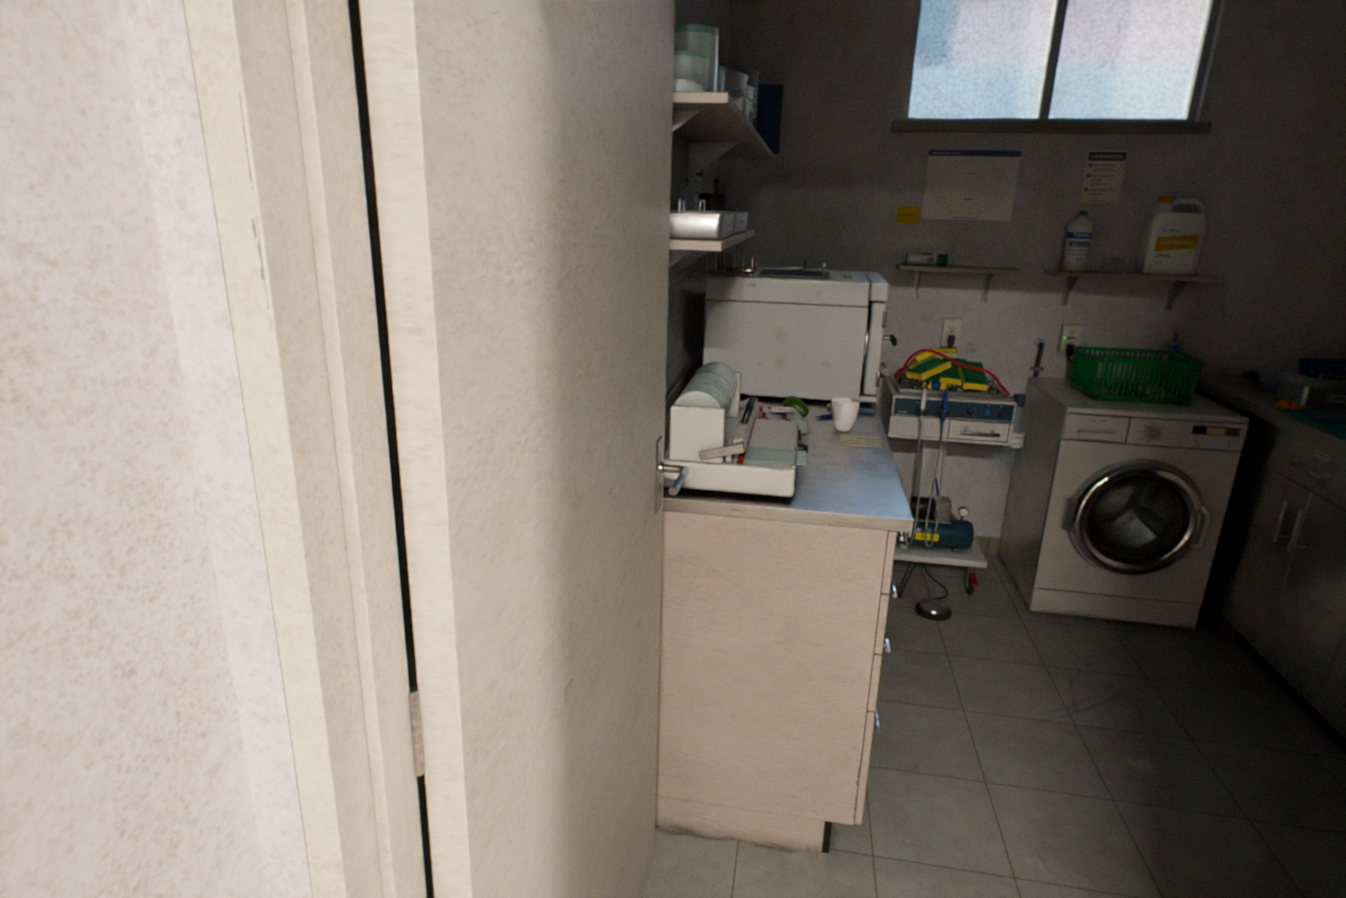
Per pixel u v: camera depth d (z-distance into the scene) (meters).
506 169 0.710
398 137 0.564
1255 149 3.021
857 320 2.495
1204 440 2.809
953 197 3.243
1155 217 3.027
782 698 1.824
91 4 0.429
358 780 0.630
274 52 0.471
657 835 1.976
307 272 0.516
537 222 0.797
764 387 2.610
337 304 0.531
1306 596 2.476
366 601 0.597
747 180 3.361
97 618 0.461
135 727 0.495
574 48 0.865
